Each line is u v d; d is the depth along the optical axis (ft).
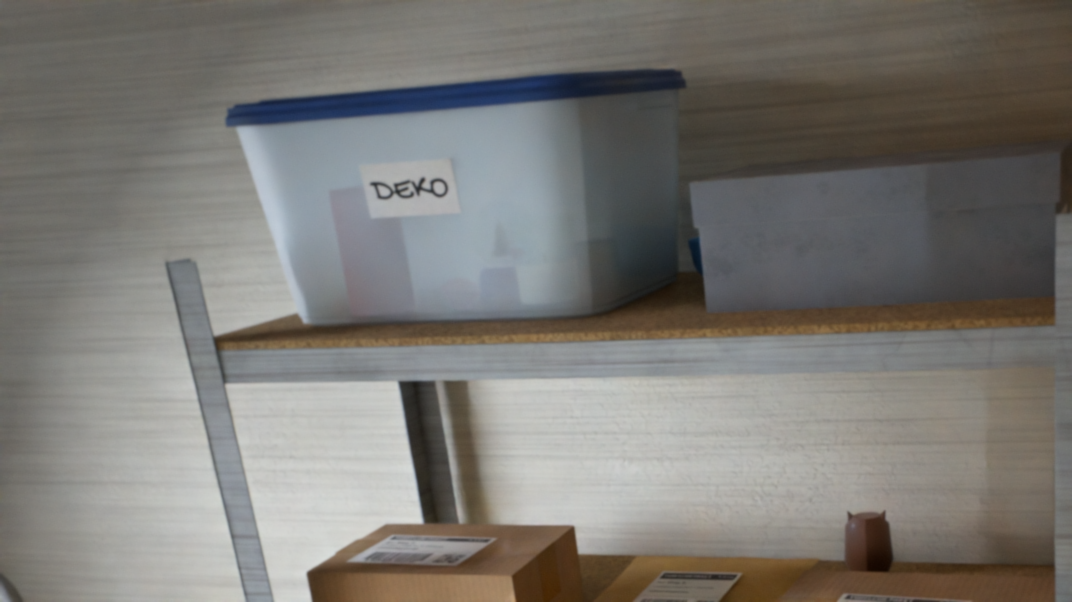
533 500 5.997
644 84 4.446
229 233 5.991
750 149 5.143
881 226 4.037
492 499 6.062
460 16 5.314
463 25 5.323
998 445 5.252
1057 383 3.735
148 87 5.857
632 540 5.912
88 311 6.381
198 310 4.534
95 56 5.883
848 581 4.988
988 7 4.718
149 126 5.924
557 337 4.168
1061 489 3.837
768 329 3.947
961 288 4.036
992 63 4.776
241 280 6.059
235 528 4.819
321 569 4.972
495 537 5.151
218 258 6.055
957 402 5.241
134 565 6.862
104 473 6.705
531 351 4.210
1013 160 3.858
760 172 4.287
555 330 4.221
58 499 6.858
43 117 6.075
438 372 4.341
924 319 3.816
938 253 4.019
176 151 5.926
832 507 5.561
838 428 5.430
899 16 4.816
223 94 5.757
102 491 6.751
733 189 4.108
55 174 6.163
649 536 5.879
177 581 6.813
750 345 3.979
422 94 4.201
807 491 5.570
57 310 6.434
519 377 4.256
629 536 5.910
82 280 6.327
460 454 6.029
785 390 5.442
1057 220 3.584
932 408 5.280
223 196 5.934
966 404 5.233
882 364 3.875
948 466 5.344
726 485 5.675
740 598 5.050
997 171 3.880
